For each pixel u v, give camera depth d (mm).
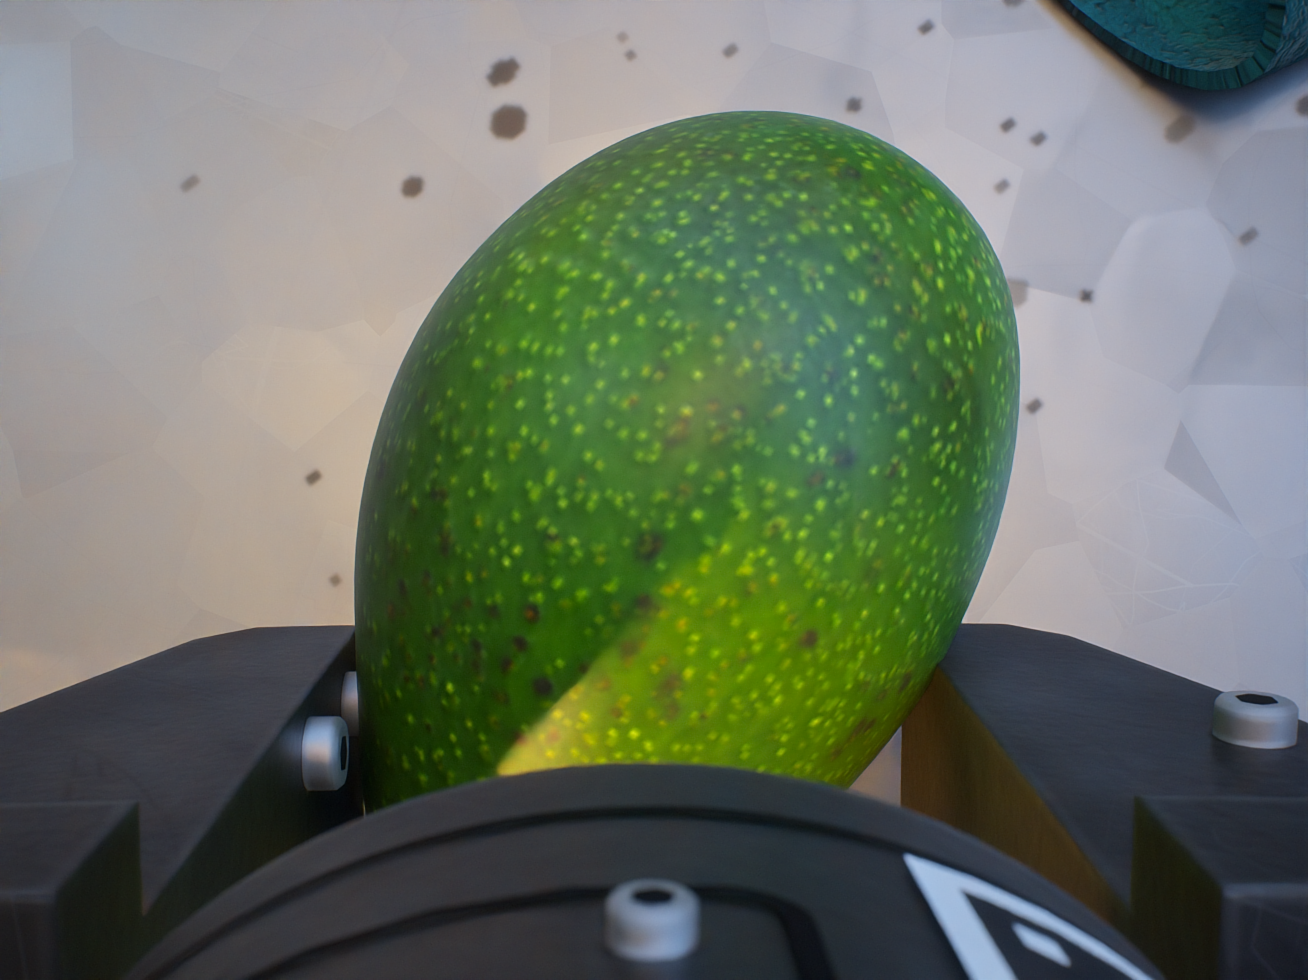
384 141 186
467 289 134
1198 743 118
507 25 188
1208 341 180
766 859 52
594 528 122
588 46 187
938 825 61
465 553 127
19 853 78
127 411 184
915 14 186
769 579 122
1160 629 176
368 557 138
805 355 122
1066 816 102
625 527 121
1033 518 178
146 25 189
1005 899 54
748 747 128
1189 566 177
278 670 140
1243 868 76
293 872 58
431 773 135
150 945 88
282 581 180
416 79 187
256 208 186
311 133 187
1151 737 120
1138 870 86
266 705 129
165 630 180
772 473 121
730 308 122
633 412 121
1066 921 56
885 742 143
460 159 186
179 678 138
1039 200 182
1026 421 179
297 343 184
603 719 126
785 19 186
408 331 183
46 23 190
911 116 184
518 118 186
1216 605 176
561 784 59
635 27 187
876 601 127
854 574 125
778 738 129
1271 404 178
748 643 124
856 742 135
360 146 186
